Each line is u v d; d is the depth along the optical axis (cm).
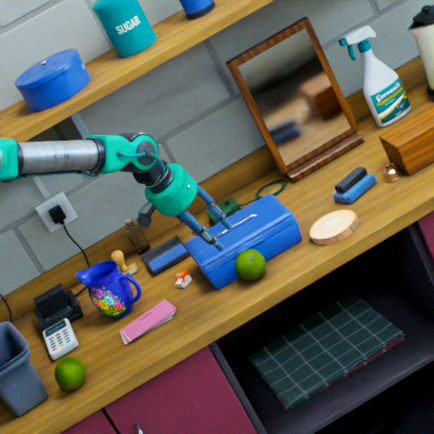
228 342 322.8
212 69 298.2
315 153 298.9
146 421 256.1
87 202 299.8
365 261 327.0
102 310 273.3
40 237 299.2
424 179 265.3
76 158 222.0
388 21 307.7
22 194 294.3
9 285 301.0
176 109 298.8
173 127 300.1
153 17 289.5
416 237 263.1
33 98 267.4
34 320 296.5
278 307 323.8
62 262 302.1
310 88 292.7
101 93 263.8
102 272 277.9
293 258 261.5
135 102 295.1
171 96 297.3
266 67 287.6
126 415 254.2
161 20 290.3
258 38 299.0
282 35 286.3
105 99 292.7
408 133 269.7
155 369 251.0
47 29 283.0
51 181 295.4
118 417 253.8
